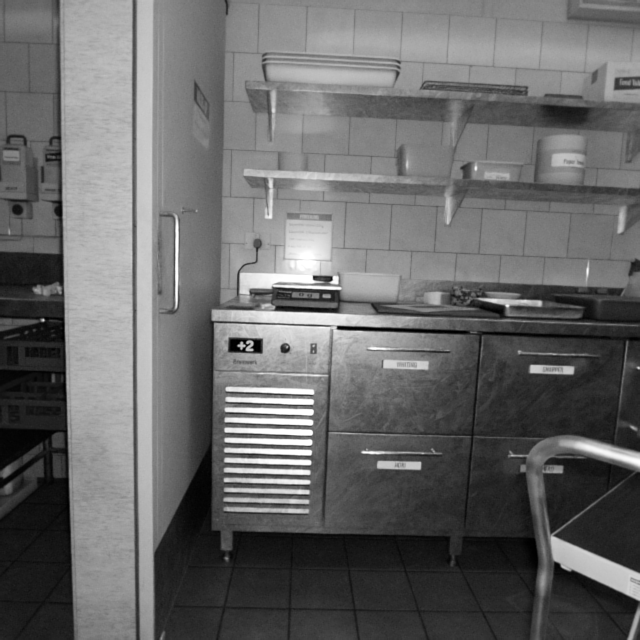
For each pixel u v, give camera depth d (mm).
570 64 2145
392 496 1643
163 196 1236
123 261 1160
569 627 1472
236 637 1384
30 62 2086
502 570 1746
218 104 1926
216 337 1561
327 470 1626
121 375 1194
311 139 2157
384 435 1616
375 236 2217
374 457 1624
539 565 719
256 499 1631
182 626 1417
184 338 1517
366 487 1637
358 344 1576
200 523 1873
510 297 2064
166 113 1231
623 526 830
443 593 1610
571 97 1964
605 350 1600
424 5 2102
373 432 1626
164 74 1200
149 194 1142
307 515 1644
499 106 1918
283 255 2217
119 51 1101
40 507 2043
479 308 1810
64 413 1657
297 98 1929
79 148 1125
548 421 1625
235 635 1392
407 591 1613
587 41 2135
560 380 1608
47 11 2062
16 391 1935
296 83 1841
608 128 2136
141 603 1270
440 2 2102
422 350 1539
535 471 639
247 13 2085
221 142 2027
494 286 2237
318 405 1597
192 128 1513
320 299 1636
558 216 2227
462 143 2176
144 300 1173
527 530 1672
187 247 1511
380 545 1875
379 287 2022
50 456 2233
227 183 2171
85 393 1197
